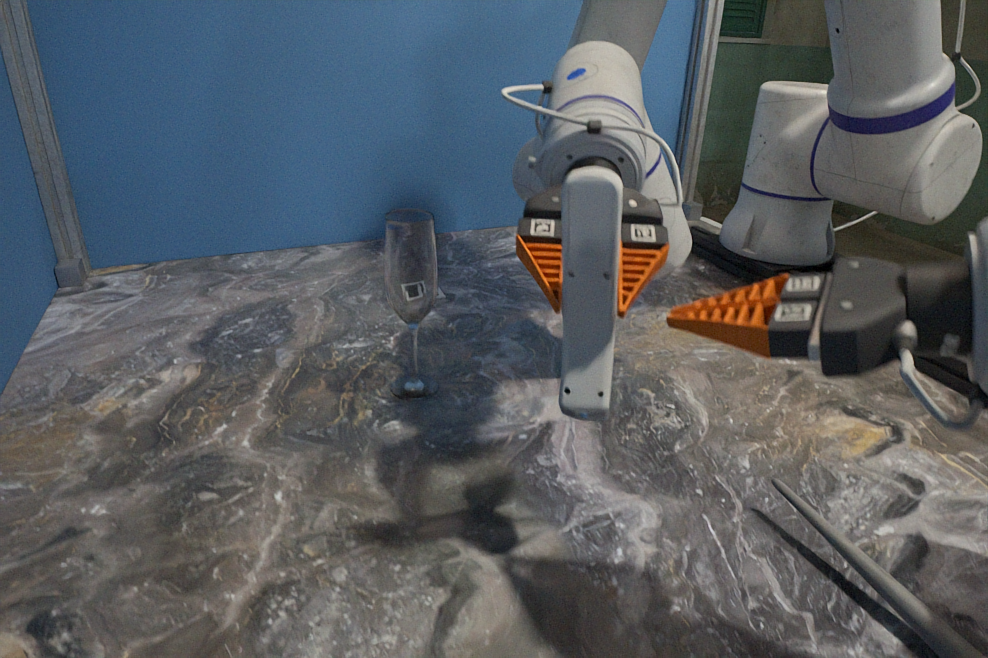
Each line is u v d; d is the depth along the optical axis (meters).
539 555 0.530
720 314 0.398
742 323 0.367
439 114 1.203
